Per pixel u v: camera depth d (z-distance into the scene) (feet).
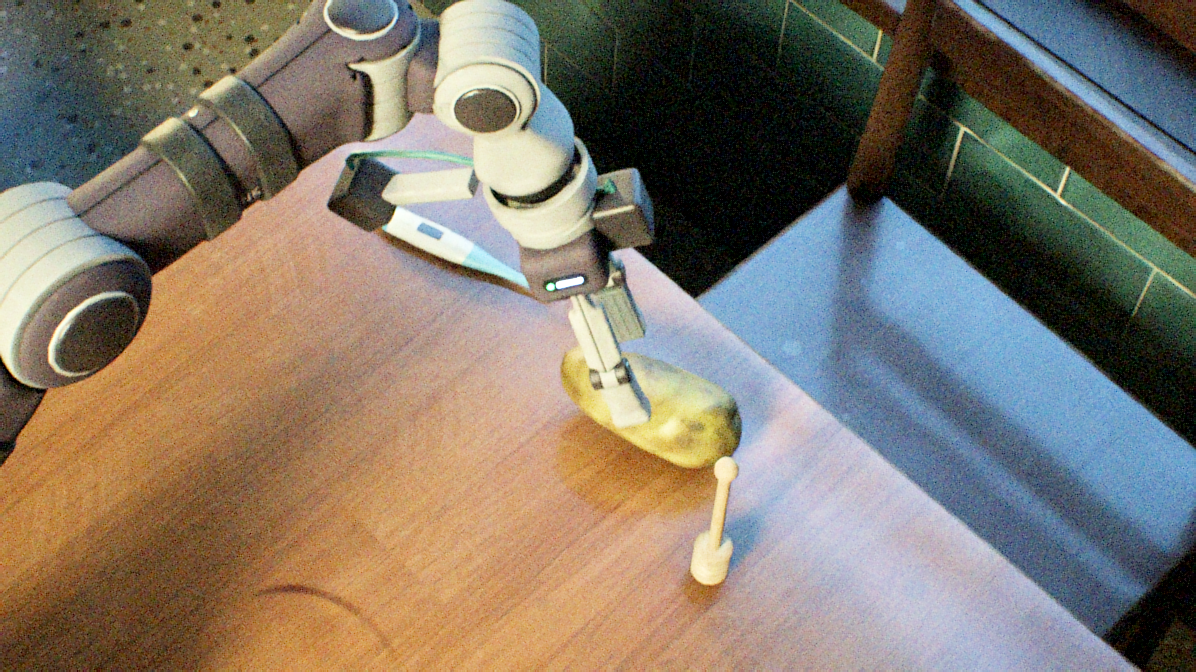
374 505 3.459
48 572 3.361
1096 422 4.737
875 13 5.094
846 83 5.718
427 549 3.416
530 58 2.404
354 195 2.670
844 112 5.812
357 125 2.387
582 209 2.583
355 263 3.744
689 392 3.420
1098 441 4.707
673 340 3.677
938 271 4.965
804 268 4.952
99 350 2.232
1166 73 4.954
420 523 3.443
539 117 2.491
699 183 6.677
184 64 7.198
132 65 7.185
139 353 3.612
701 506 3.485
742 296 4.897
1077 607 4.462
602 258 2.636
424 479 3.492
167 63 7.197
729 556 3.342
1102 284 5.403
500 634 3.333
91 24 7.286
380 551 3.410
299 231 3.779
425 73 2.383
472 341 3.657
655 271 3.764
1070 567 4.517
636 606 3.373
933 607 3.395
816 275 4.942
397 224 3.755
